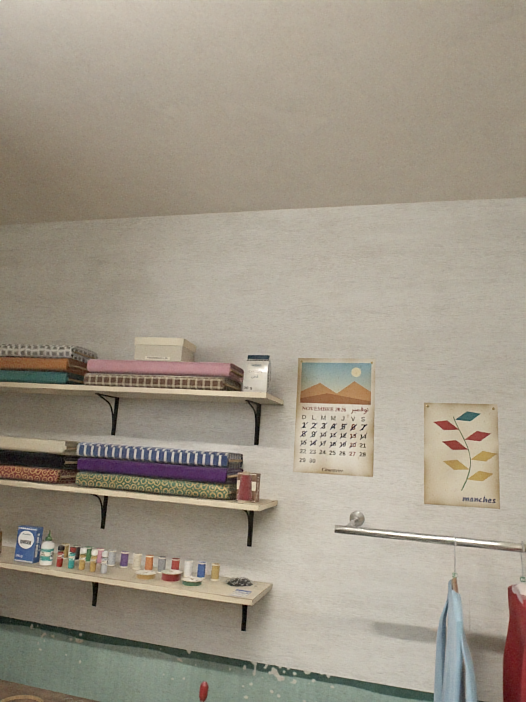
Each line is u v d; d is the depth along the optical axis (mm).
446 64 1419
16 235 2699
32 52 1479
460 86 1498
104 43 1428
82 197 2360
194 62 1478
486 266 2079
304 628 2005
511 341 2005
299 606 2024
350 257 2227
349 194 2168
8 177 2219
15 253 2679
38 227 2672
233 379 2094
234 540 2133
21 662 2269
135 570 2113
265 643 2031
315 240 2281
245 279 2330
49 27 1383
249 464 2175
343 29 1326
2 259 2693
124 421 2353
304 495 2096
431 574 1928
